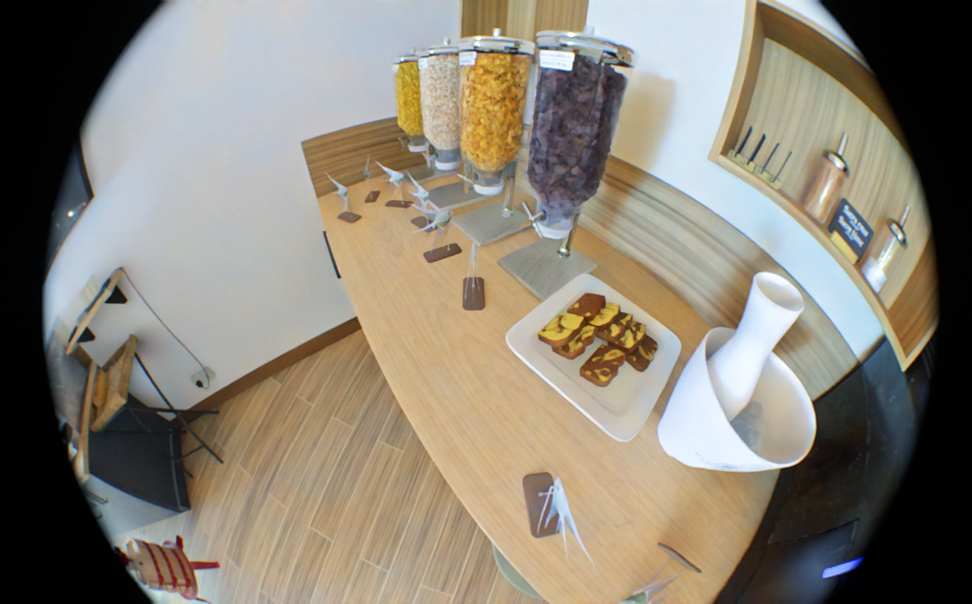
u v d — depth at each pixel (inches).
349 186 39.32
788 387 9.76
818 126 5.69
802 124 7.00
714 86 12.09
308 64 21.58
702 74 12.23
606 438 15.70
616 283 25.89
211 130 17.78
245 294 37.36
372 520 35.57
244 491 32.16
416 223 30.83
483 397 17.52
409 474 42.45
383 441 46.12
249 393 47.51
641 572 9.29
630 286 25.75
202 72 10.58
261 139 24.71
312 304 49.89
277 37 15.25
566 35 9.19
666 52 13.37
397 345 19.81
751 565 5.93
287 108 24.39
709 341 12.22
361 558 30.15
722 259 19.06
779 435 9.30
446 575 30.27
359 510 36.40
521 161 35.80
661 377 17.85
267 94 20.76
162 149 12.53
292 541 28.70
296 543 28.69
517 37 23.63
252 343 43.83
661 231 23.74
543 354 19.45
